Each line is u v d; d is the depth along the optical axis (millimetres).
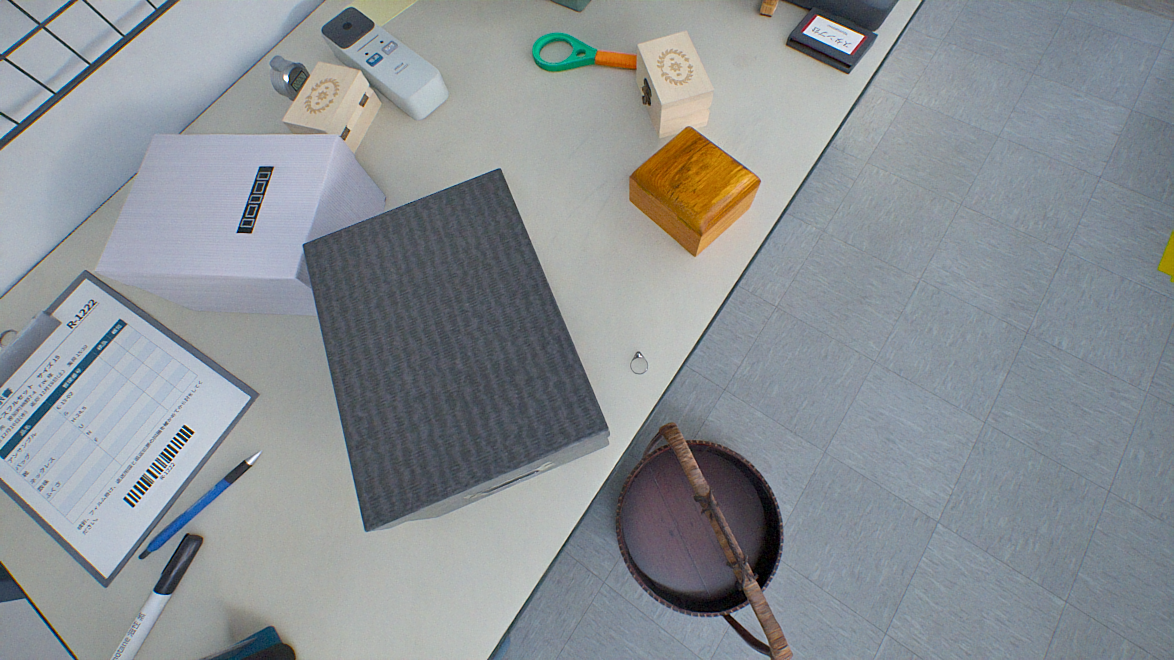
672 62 559
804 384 1345
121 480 505
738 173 494
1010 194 1479
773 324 1409
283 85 627
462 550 458
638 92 619
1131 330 1317
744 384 1359
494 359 376
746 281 1460
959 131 1567
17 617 865
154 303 578
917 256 1439
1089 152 1502
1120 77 1581
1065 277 1381
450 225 420
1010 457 1240
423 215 426
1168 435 1226
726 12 651
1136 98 1551
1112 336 1317
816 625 1157
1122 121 1528
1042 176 1490
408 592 450
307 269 457
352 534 471
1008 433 1259
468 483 347
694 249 524
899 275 1425
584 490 466
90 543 486
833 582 1183
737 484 1106
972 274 1407
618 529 1024
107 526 490
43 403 542
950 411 1289
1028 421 1265
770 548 1024
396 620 443
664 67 557
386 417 369
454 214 424
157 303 577
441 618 440
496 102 634
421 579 452
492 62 658
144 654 452
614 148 594
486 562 452
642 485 1123
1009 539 1181
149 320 567
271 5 684
